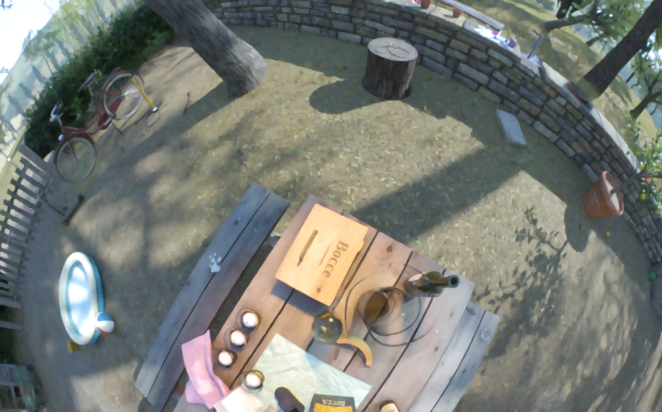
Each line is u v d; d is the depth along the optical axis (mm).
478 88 2102
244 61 1773
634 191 1092
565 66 2881
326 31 2535
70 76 1463
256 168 1763
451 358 835
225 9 2700
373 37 2295
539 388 923
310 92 2097
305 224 713
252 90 2151
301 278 649
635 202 1136
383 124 1913
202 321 926
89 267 1262
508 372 1060
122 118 2046
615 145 1099
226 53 1513
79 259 1259
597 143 1331
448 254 1466
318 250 681
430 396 763
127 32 2077
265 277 735
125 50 2249
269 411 537
